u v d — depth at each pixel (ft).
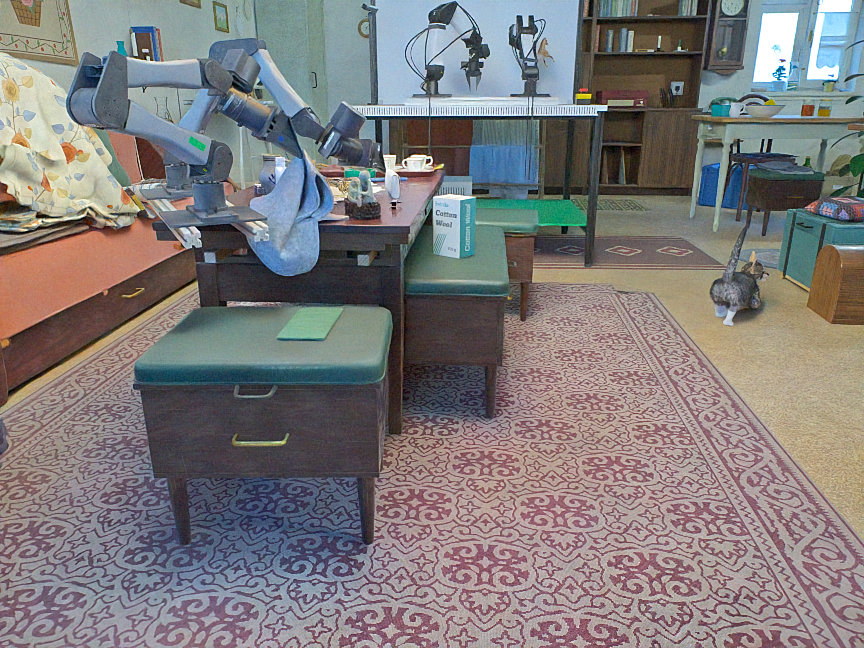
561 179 20.315
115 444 5.704
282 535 4.505
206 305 5.572
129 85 3.781
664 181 20.072
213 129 16.444
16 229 6.553
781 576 4.104
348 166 5.785
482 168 15.240
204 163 4.338
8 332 6.388
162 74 3.952
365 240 4.895
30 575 4.133
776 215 16.887
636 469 5.294
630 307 9.408
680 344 7.985
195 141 4.233
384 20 13.569
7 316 6.363
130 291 8.792
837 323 8.727
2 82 6.241
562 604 3.882
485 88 13.887
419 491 5.006
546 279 10.959
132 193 8.318
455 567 4.192
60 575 4.132
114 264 8.176
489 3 13.353
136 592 3.988
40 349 7.036
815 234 9.831
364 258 5.040
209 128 16.207
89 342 8.169
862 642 3.605
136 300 8.949
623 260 12.167
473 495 4.954
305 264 4.909
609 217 16.676
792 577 4.095
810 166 21.077
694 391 6.702
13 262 6.427
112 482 5.137
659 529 4.556
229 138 17.471
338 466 4.139
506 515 4.714
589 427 5.974
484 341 5.828
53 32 10.273
